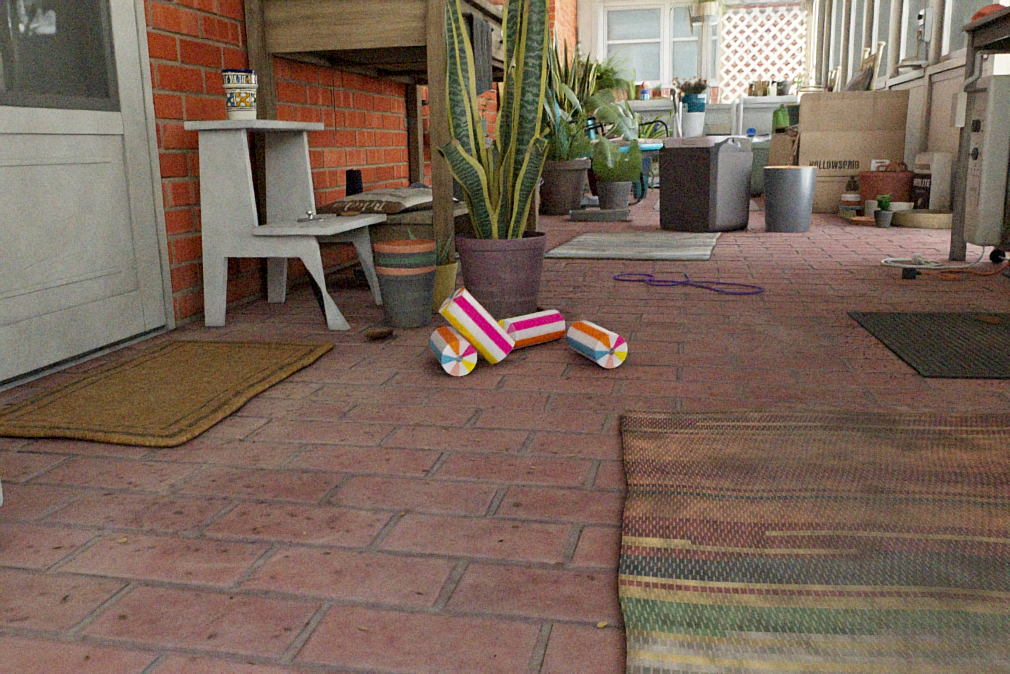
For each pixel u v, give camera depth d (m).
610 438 1.281
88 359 1.839
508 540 0.955
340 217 2.299
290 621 0.799
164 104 2.079
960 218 3.013
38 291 1.704
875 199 4.729
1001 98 2.718
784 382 1.552
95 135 1.856
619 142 6.018
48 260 1.728
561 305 2.356
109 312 1.907
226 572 0.895
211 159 2.071
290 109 2.738
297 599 0.839
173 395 1.532
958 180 2.997
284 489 1.112
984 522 0.959
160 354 1.836
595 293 2.532
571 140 5.290
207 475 1.165
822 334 1.937
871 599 0.804
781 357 1.737
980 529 0.942
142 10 1.986
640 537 0.935
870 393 1.485
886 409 1.388
